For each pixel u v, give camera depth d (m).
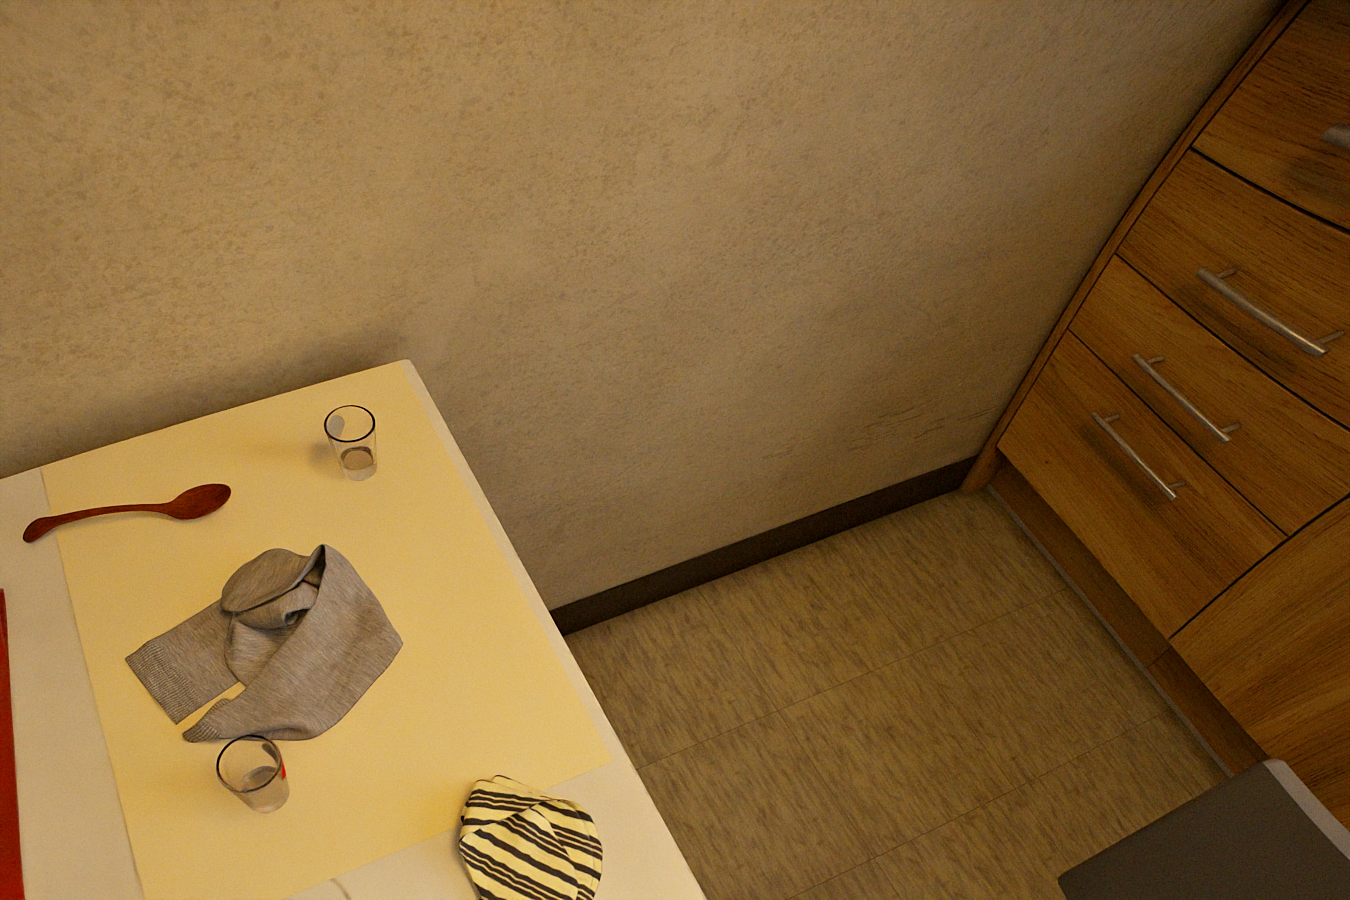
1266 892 0.662
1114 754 1.595
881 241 1.166
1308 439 1.223
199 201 0.760
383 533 0.844
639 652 1.664
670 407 1.267
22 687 0.753
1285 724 1.386
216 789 0.714
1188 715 1.618
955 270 1.281
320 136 0.759
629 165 0.914
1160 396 1.384
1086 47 1.047
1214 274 1.221
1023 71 1.029
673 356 1.183
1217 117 1.212
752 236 1.067
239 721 0.725
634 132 0.884
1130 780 1.570
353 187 0.811
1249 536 1.333
